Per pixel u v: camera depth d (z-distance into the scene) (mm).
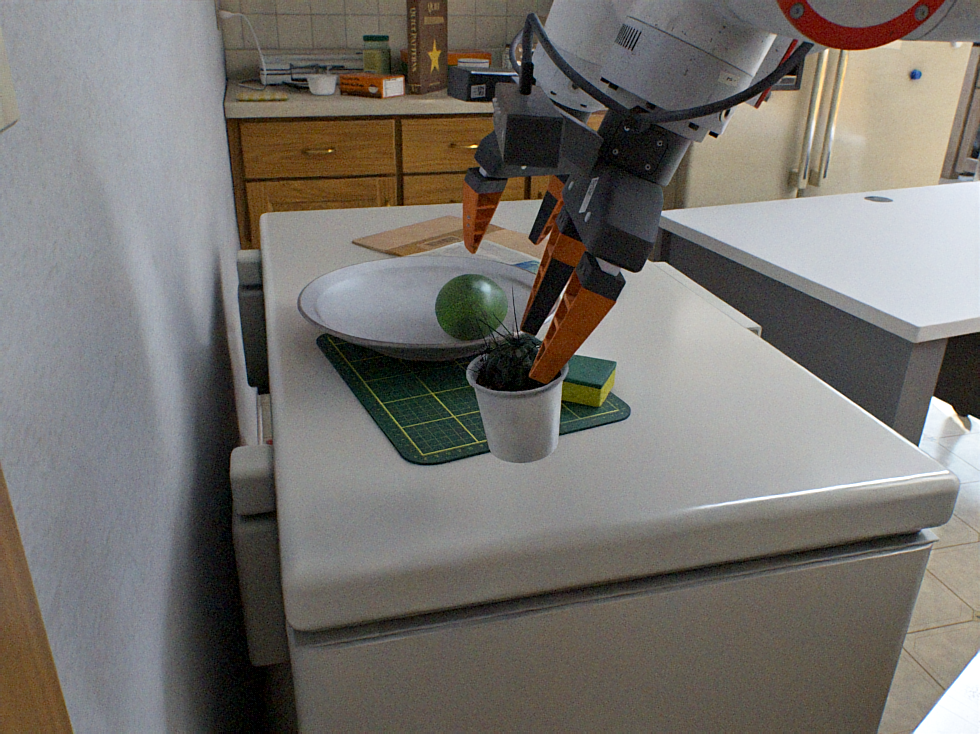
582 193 503
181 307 784
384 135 2349
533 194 2534
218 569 891
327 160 2337
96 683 344
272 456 709
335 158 2340
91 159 437
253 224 2358
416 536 581
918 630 1738
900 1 325
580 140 476
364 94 2349
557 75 673
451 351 791
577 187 521
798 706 730
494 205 751
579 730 670
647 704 678
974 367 2117
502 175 716
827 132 2470
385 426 719
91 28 473
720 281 1794
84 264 397
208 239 1212
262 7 2684
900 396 1361
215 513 918
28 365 294
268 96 2264
